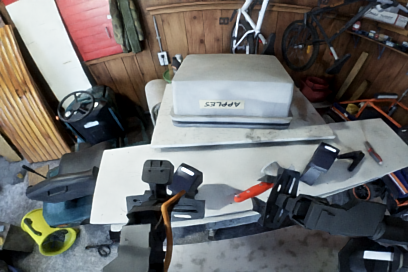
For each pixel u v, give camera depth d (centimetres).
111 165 71.2
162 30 154.2
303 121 76.7
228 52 188.9
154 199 27.3
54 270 106.2
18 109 148.9
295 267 42.2
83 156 109.6
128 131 187.3
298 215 27.2
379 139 72.7
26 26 104.9
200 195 60.4
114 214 55.7
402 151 65.8
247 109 68.1
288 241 48.6
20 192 166.0
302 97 90.8
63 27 119.5
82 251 123.2
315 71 223.3
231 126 74.5
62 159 106.9
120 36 140.5
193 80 60.0
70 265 112.1
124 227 20.3
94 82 191.9
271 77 59.8
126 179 66.0
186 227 142.5
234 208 56.2
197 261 46.4
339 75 221.8
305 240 48.0
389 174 109.9
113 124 160.1
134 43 147.9
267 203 32.6
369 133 76.1
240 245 49.4
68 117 118.8
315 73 226.6
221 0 132.6
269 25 160.6
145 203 26.1
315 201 23.2
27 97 143.2
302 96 91.5
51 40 125.8
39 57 135.4
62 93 178.4
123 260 16.3
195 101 67.1
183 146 76.6
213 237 125.7
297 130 72.7
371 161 64.0
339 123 82.3
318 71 223.5
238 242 50.2
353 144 71.7
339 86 229.8
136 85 210.0
